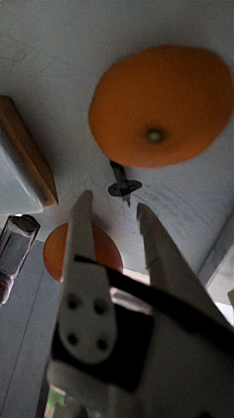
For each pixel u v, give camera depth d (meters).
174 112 0.071
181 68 0.070
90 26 0.105
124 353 0.064
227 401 0.056
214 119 0.070
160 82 0.071
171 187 0.146
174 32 0.094
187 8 0.087
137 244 0.203
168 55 0.074
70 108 0.138
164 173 0.141
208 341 0.065
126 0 0.093
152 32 0.097
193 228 0.162
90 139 0.147
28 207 0.152
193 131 0.072
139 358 0.065
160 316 0.069
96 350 0.064
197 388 0.055
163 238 0.104
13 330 0.878
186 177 0.137
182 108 0.069
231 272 0.151
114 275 0.080
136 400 0.054
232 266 0.147
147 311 2.506
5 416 0.695
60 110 0.142
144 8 0.093
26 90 0.142
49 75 0.129
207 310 0.077
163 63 0.072
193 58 0.070
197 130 0.072
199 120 0.070
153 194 0.156
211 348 0.064
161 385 0.056
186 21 0.090
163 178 0.144
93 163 0.160
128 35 0.101
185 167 0.133
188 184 0.140
